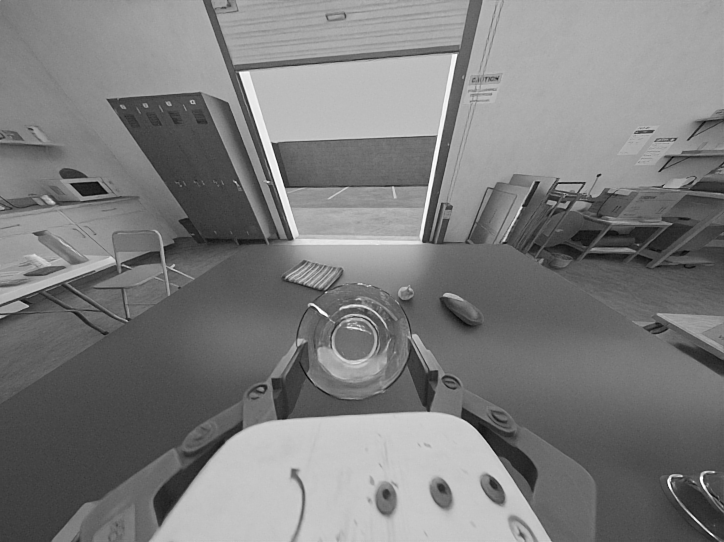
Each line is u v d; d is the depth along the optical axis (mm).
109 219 2241
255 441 58
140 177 2781
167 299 645
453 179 2366
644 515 236
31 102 1989
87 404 362
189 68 1944
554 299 599
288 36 1687
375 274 757
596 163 2110
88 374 415
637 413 329
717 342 1048
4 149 1860
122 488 57
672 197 1794
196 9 1683
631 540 221
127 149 2538
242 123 2209
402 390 371
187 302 628
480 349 447
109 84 2099
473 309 492
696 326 1153
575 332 484
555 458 63
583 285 1862
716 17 1444
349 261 863
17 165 1928
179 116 1930
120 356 453
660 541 220
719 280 1883
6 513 249
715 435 301
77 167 2302
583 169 2159
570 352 435
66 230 1942
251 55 1790
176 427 327
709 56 1564
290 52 1752
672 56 1583
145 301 1801
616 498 248
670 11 1447
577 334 478
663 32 1511
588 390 363
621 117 1851
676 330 1177
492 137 2055
